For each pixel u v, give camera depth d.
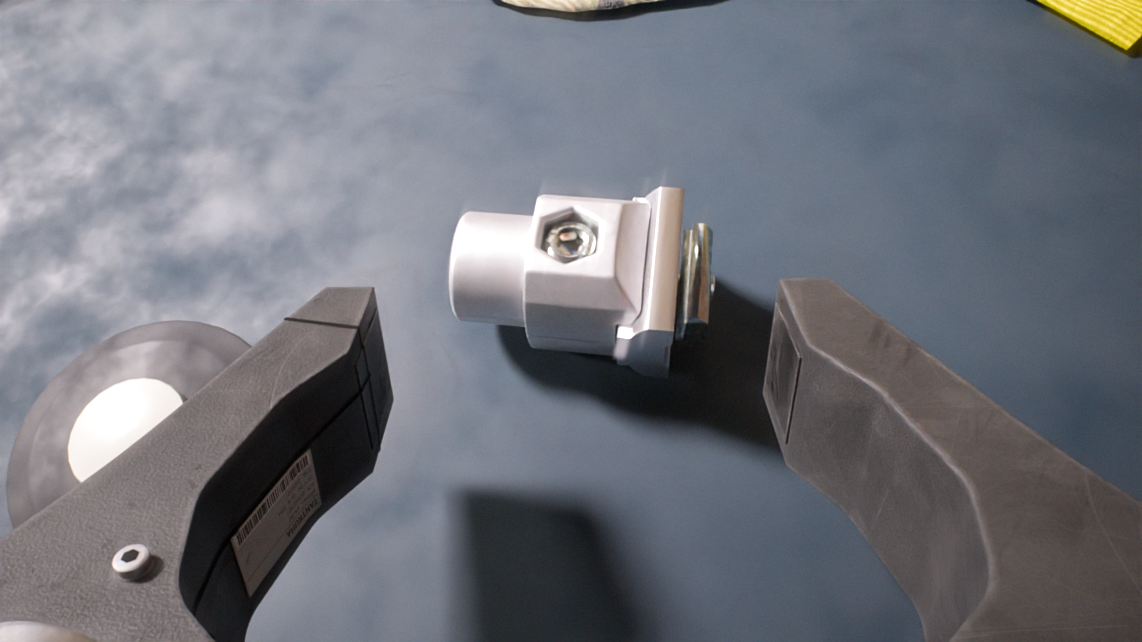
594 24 0.225
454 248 0.158
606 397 0.170
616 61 0.217
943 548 0.102
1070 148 0.194
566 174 0.199
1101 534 0.088
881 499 0.115
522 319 0.162
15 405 0.178
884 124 0.201
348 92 0.218
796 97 0.207
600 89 0.213
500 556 0.155
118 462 0.103
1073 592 0.082
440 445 0.167
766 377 0.147
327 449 0.125
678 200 0.161
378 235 0.194
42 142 0.217
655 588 0.151
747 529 0.155
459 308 0.162
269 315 0.185
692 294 0.155
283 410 0.114
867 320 0.126
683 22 0.223
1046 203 0.187
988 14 0.218
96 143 0.215
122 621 0.082
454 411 0.171
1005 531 0.089
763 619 0.147
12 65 0.233
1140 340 0.169
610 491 0.160
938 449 0.101
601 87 0.213
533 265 0.151
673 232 0.157
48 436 0.167
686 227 0.190
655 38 0.220
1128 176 0.189
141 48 0.232
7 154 0.215
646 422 0.167
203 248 0.196
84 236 0.200
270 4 0.238
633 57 0.217
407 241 0.193
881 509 0.116
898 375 0.114
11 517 0.161
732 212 0.191
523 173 0.200
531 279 0.151
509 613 0.150
